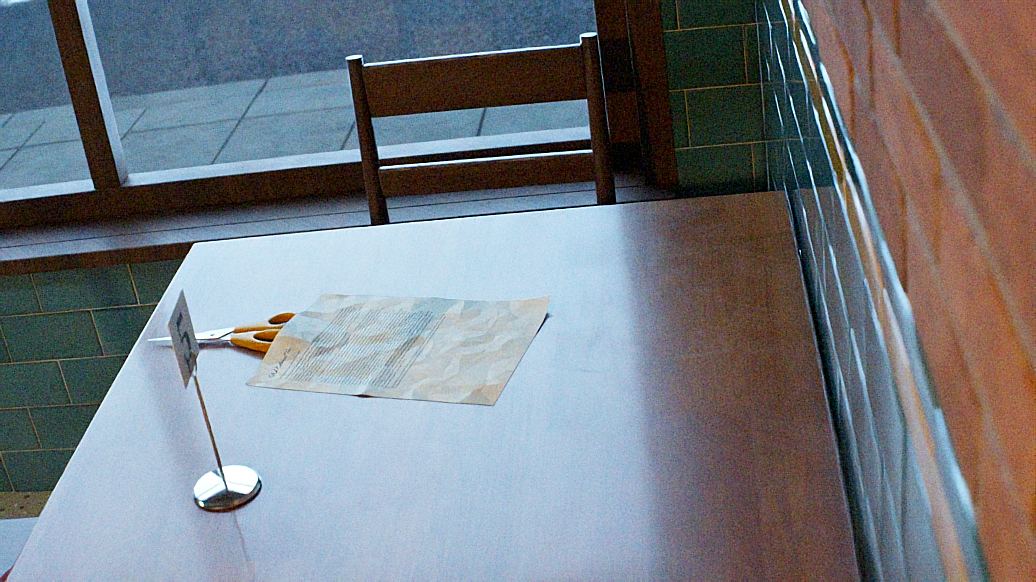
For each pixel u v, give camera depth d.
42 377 2.657
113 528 1.363
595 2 2.314
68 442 2.726
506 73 2.167
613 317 1.599
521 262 1.748
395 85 2.197
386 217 2.285
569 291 1.667
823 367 1.507
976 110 0.583
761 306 1.576
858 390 1.156
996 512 0.599
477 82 2.180
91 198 2.559
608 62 2.362
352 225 2.384
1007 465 0.567
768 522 1.242
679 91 2.288
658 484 1.315
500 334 1.599
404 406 1.495
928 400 0.781
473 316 1.644
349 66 2.193
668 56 2.259
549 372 1.515
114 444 1.501
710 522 1.254
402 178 2.253
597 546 1.247
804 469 1.302
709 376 1.465
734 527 1.243
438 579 1.236
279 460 1.435
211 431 1.367
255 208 2.506
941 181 0.681
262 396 1.550
